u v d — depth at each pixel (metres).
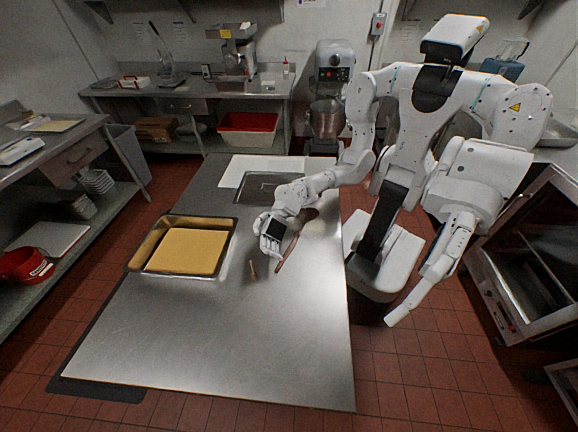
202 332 0.639
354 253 1.621
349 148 0.958
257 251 0.831
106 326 0.655
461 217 0.246
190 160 2.935
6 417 1.192
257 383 0.555
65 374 0.575
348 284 1.435
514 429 1.128
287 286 0.732
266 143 2.592
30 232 1.740
